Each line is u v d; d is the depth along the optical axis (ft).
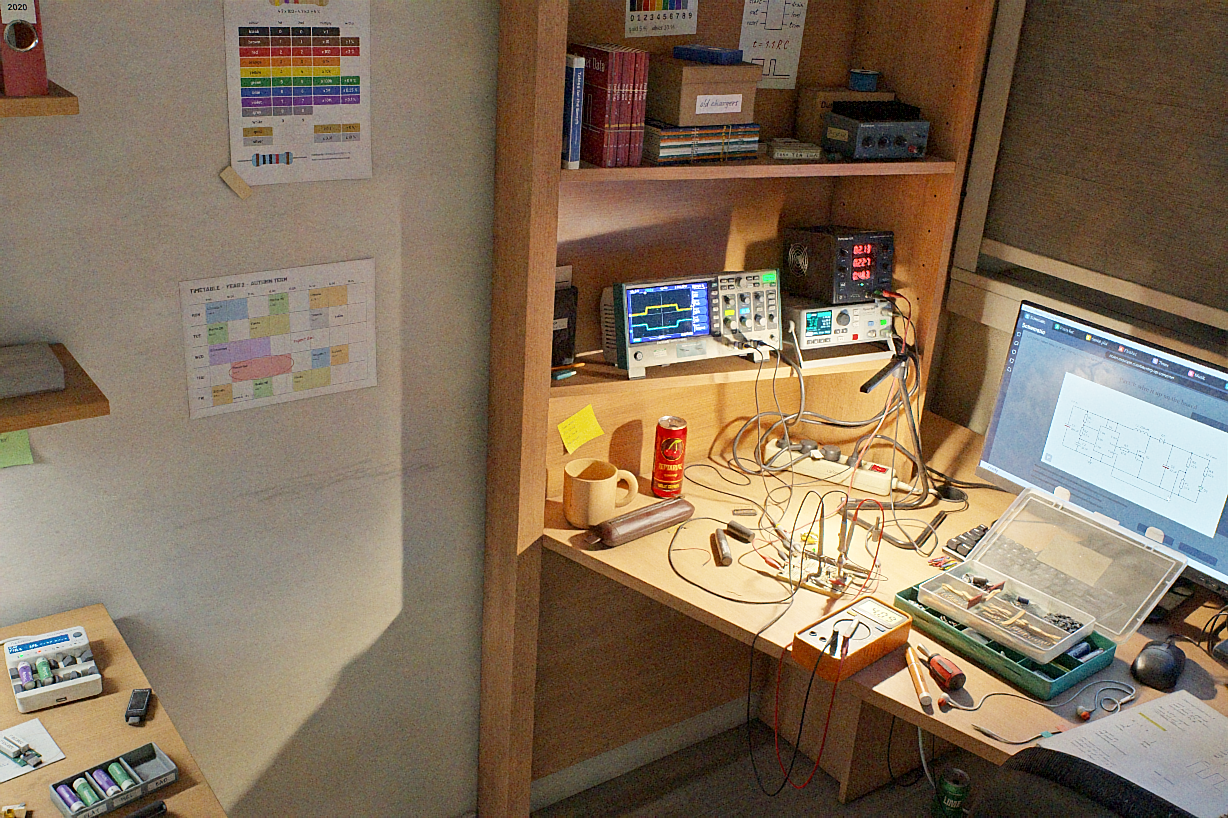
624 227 6.932
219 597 6.327
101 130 5.197
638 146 6.292
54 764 4.805
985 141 8.346
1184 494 6.288
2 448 5.412
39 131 5.058
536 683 7.817
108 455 5.716
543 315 6.402
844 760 8.704
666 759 8.929
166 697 6.353
